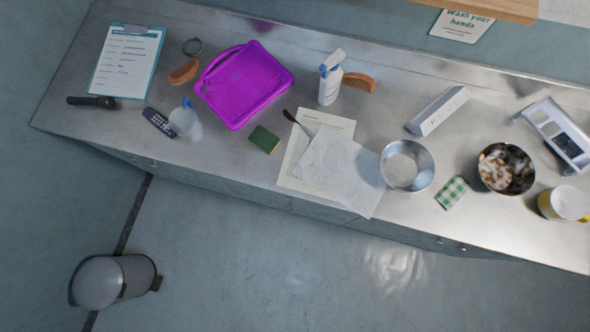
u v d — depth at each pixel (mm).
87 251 1514
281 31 1050
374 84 1048
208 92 1055
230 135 1022
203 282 1756
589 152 918
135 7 1145
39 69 1041
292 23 1012
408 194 958
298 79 1070
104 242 1627
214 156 1004
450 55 969
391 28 927
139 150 1015
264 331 1684
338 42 1025
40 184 1159
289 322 1693
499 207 942
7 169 1022
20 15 940
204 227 1836
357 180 972
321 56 1091
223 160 1000
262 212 1851
